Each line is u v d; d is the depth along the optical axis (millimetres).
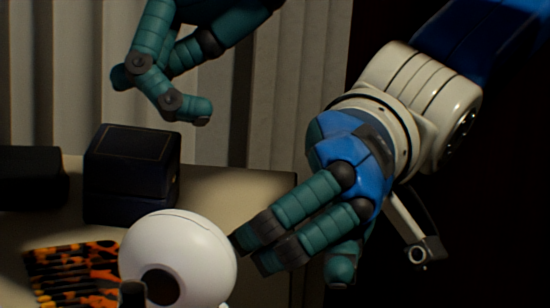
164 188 995
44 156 1046
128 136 1021
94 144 1008
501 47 996
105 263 964
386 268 1853
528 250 1834
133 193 999
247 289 955
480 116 1750
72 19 1215
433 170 968
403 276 1858
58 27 1210
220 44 882
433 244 958
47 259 967
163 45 865
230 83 1612
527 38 1022
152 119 1291
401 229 949
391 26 1700
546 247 1831
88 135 1264
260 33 1540
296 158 1625
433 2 1684
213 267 770
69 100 1249
